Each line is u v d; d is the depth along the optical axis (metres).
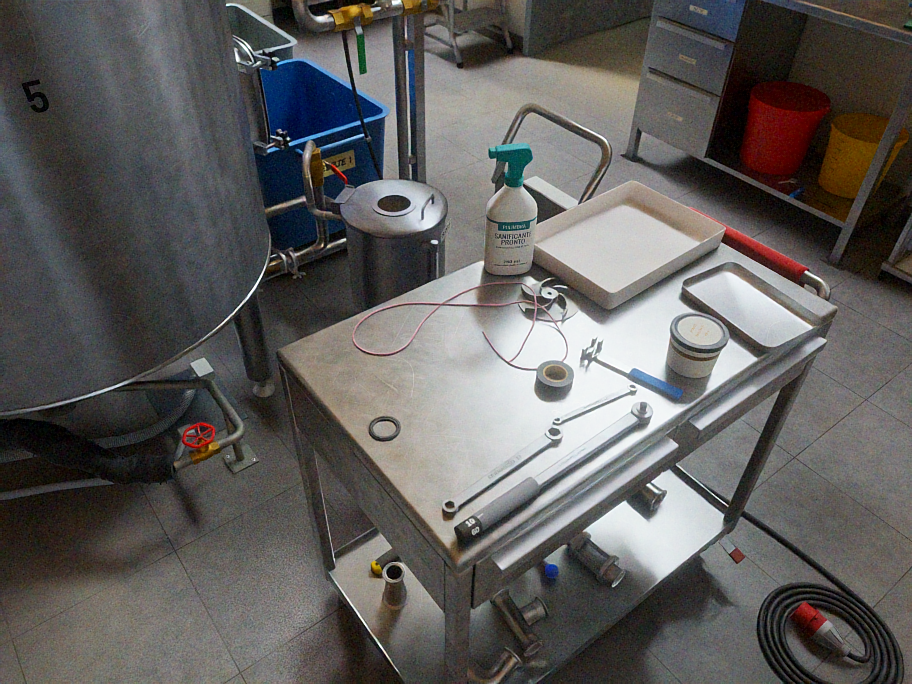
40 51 1.229
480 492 1.019
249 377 2.260
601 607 1.632
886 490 2.082
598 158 3.555
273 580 1.847
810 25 3.093
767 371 1.268
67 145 1.336
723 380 1.198
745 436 2.227
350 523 1.977
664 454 1.127
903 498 2.061
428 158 3.533
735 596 1.830
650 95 3.272
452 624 1.054
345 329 1.282
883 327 2.623
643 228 1.531
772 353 1.254
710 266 1.437
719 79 2.962
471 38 4.771
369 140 2.466
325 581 1.847
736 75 2.975
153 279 1.606
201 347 2.498
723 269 1.421
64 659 1.691
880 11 2.473
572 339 1.269
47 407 1.632
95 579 1.843
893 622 1.784
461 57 4.520
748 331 1.290
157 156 1.488
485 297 1.354
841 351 2.523
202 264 1.710
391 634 1.579
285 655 1.704
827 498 2.058
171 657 1.697
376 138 2.651
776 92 3.010
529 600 1.642
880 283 2.821
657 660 1.706
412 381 1.187
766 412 2.303
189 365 2.431
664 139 3.308
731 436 2.227
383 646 1.559
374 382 1.184
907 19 2.414
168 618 1.768
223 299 1.822
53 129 1.305
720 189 3.345
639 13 5.036
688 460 2.155
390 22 4.984
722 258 1.458
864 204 2.710
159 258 1.594
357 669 1.682
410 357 1.230
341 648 1.718
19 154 1.293
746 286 1.388
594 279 1.395
